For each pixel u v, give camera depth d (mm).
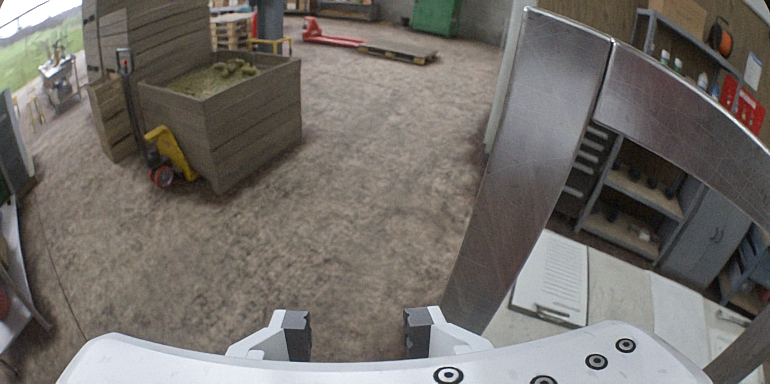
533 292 722
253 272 1775
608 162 1860
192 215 2063
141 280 1569
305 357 119
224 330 1456
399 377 78
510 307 690
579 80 112
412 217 2259
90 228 1781
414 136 3141
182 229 1949
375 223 2185
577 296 712
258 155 2494
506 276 186
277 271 1804
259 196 2288
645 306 676
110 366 60
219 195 2255
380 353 1481
